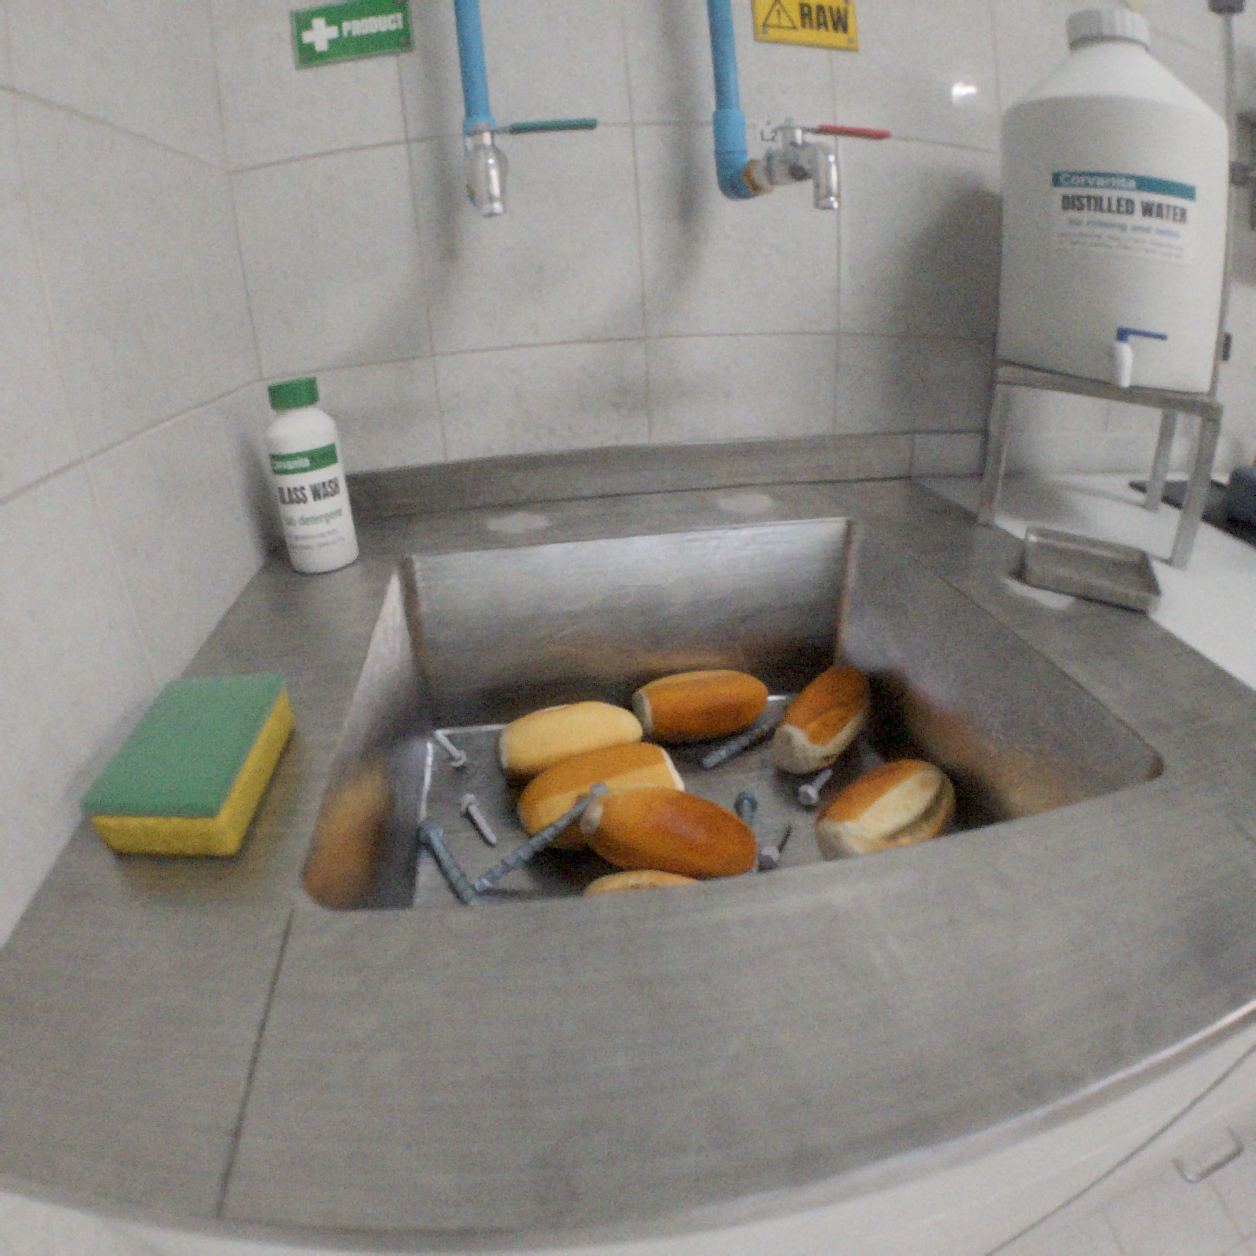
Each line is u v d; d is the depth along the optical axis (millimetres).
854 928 209
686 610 609
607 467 663
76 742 306
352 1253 217
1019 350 475
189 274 464
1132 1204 523
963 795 430
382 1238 140
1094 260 378
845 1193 141
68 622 310
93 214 327
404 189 551
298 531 543
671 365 630
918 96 497
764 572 593
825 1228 234
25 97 249
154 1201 140
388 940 230
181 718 314
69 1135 156
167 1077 178
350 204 556
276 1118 168
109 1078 176
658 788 426
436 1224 139
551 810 484
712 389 641
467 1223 139
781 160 387
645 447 654
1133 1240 478
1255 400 616
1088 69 328
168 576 424
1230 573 397
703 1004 193
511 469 663
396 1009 203
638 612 609
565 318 610
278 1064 185
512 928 231
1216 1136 418
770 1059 172
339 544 557
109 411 357
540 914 236
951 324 604
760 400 646
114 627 354
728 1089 166
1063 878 204
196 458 477
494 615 607
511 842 520
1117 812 225
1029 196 411
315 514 537
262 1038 194
